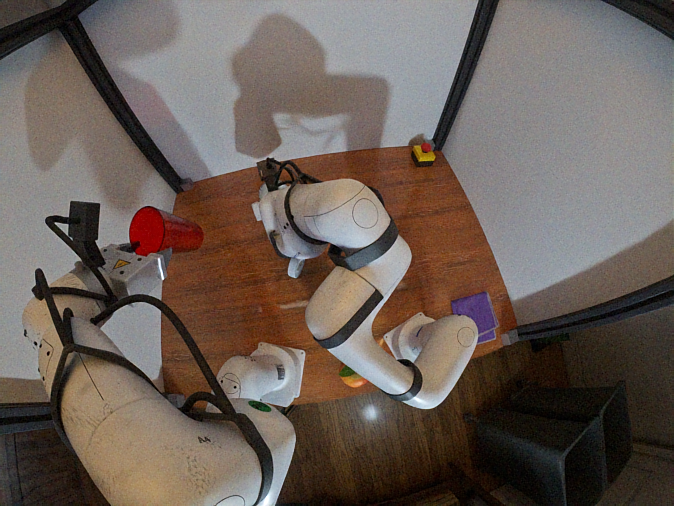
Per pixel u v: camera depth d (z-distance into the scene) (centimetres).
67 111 22.0
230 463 7.7
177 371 50.7
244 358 31.7
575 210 34.4
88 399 5.7
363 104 66.4
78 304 12.8
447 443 107.1
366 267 26.7
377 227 25.0
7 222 11.4
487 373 126.2
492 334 56.4
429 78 59.0
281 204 33.1
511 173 52.7
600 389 51.9
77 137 27.0
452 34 44.3
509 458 66.3
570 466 42.9
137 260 22.3
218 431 9.7
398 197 76.0
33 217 17.3
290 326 58.3
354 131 76.5
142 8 20.8
